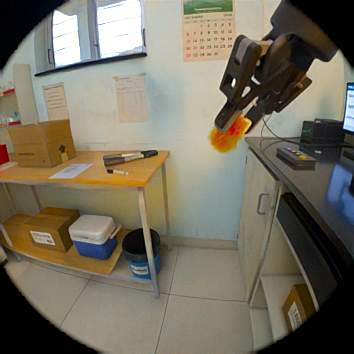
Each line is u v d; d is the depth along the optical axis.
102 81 1.105
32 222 1.195
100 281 1.171
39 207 1.539
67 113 1.227
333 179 0.461
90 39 1.129
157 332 0.856
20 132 0.889
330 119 0.896
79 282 1.154
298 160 0.572
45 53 1.204
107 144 1.263
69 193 1.499
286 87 0.184
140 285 1.146
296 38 0.136
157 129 1.162
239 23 0.868
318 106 0.946
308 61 0.167
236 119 0.206
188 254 1.395
